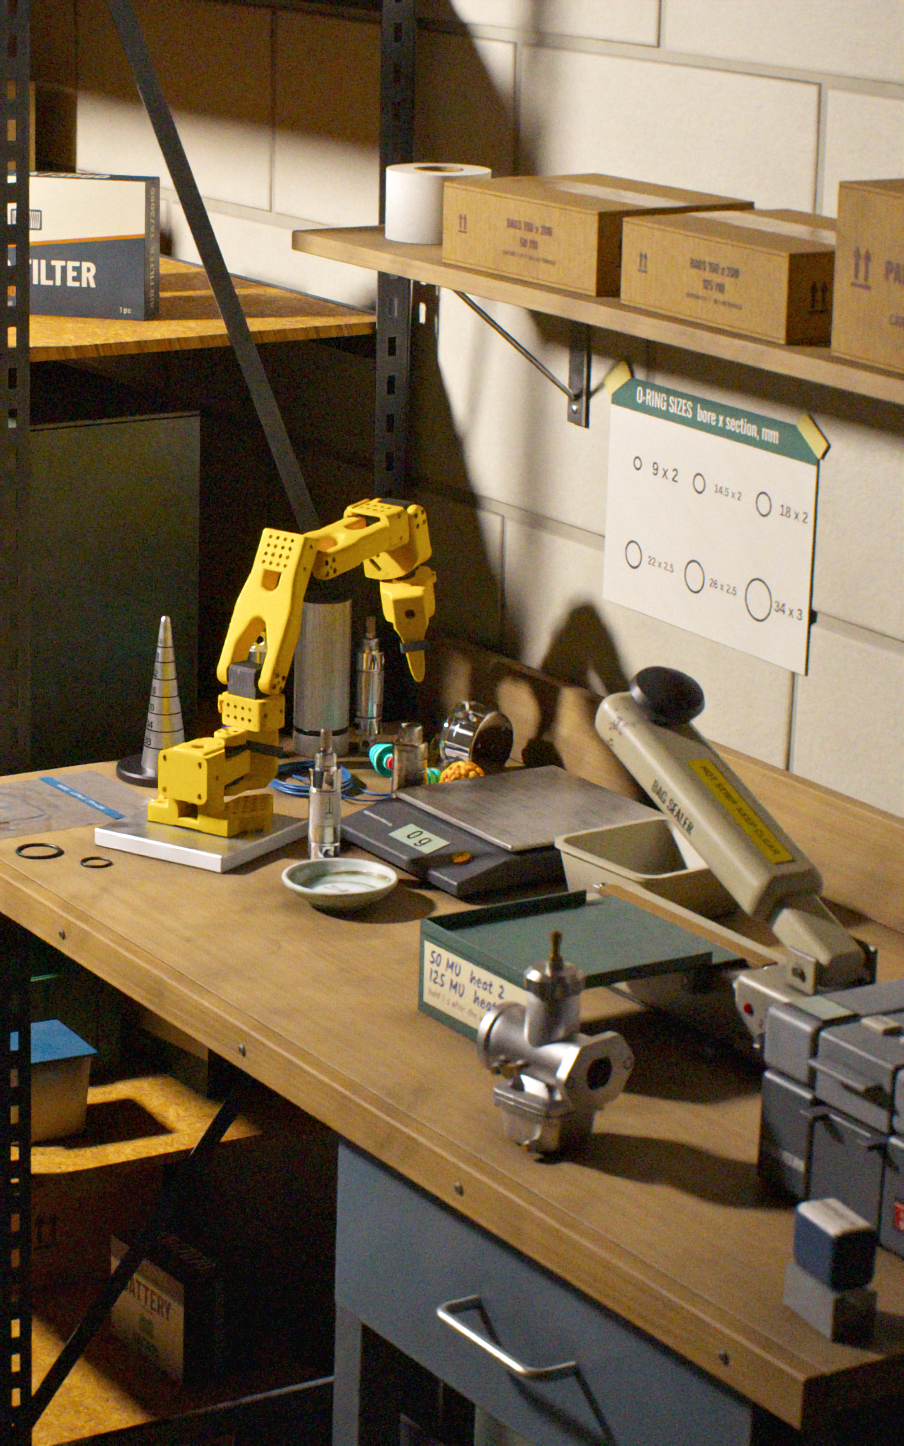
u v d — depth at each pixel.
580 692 3.250
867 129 2.829
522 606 3.363
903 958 2.808
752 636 3.043
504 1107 2.430
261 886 2.986
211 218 3.815
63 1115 3.561
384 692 3.563
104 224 3.410
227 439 3.840
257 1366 3.833
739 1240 2.276
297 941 2.849
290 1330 3.942
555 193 2.957
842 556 2.924
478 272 2.991
